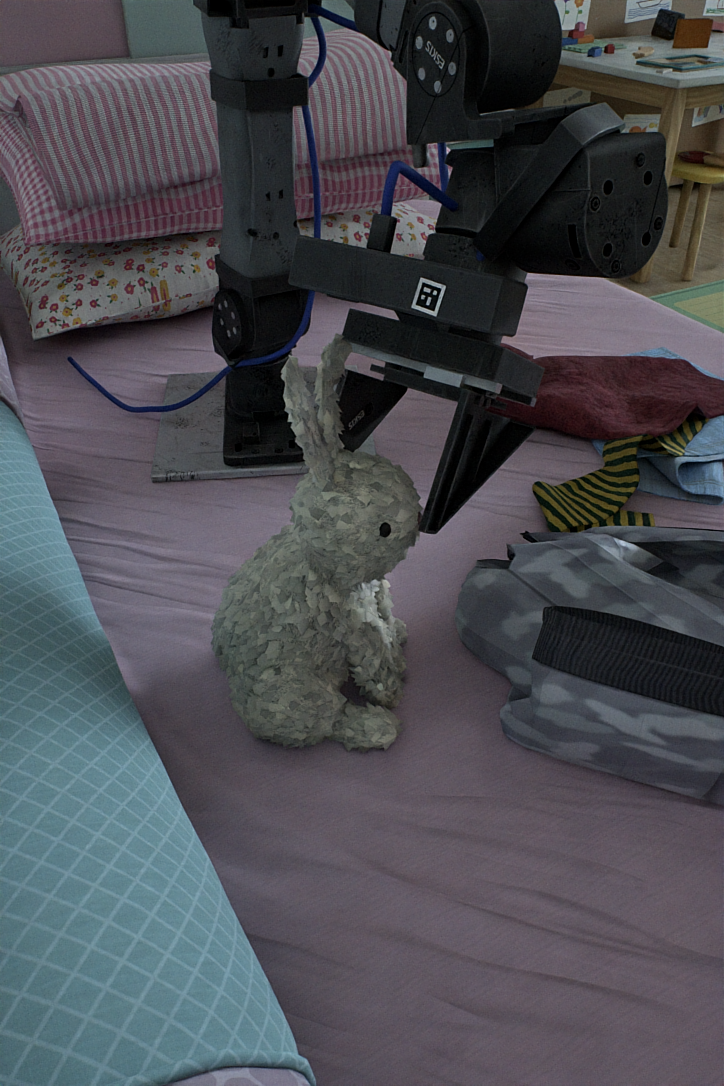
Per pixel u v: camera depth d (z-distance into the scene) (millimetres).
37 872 295
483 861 454
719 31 3053
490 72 416
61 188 857
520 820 473
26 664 387
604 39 2926
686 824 468
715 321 2421
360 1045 381
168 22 1180
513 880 445
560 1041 382
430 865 452
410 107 455
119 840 319
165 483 752
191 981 280
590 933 423
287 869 450
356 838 467
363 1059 377
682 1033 383
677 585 612
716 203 3367
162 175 891
